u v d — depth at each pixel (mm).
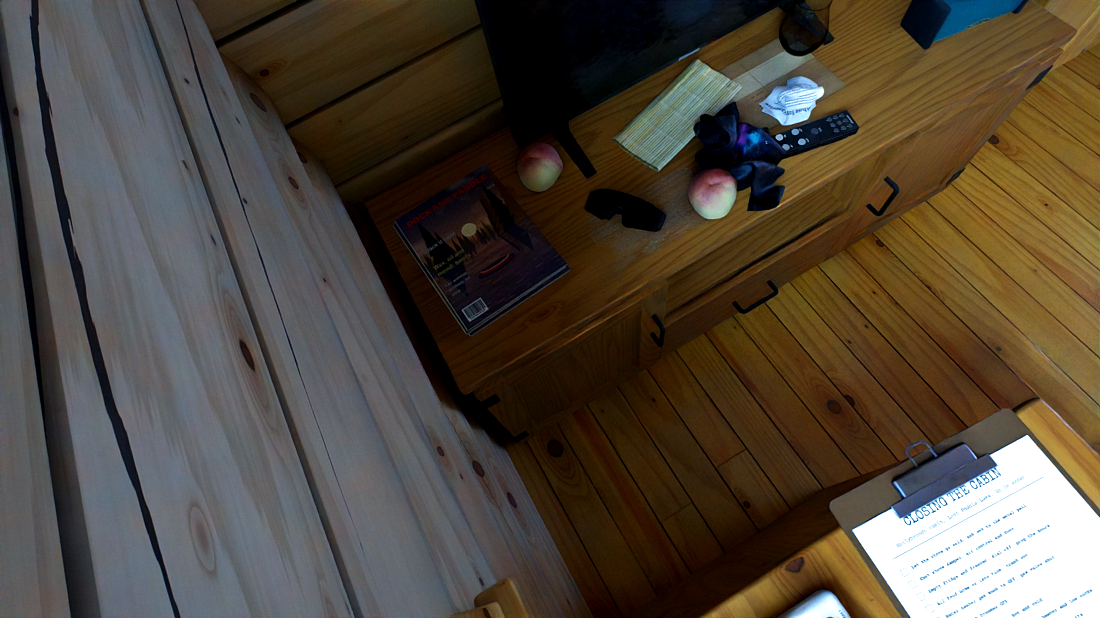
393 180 1202
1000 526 581
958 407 1329
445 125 1174
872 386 1375
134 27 468
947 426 1316
